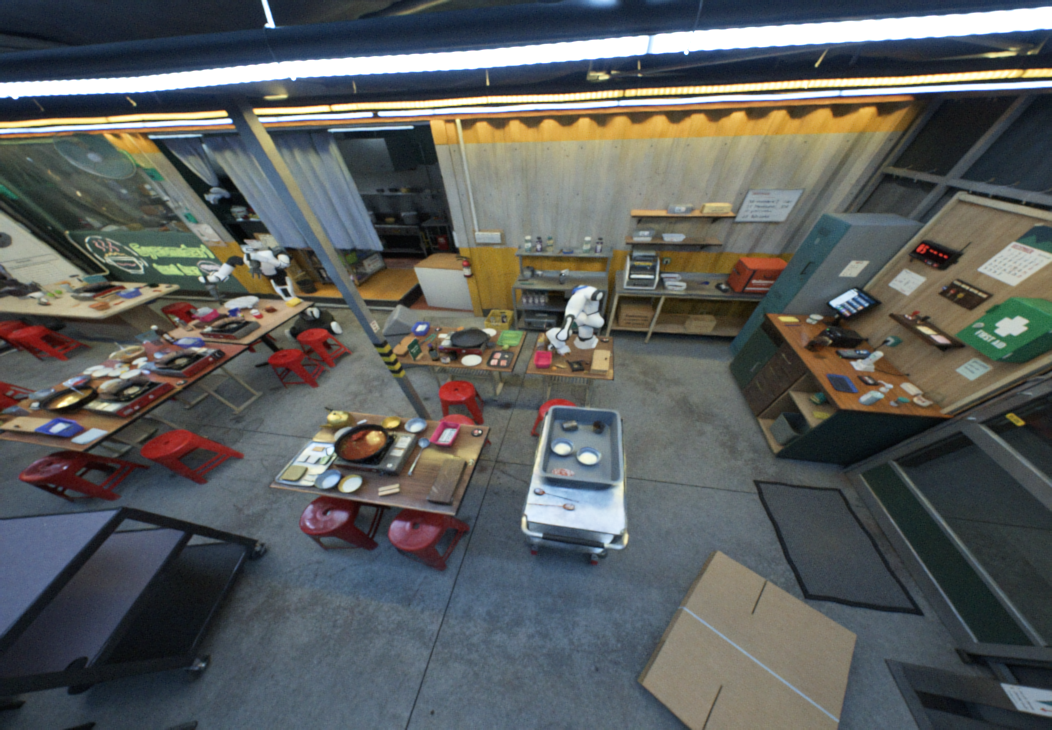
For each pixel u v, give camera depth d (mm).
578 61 1740
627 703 1488
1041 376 1441
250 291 4822
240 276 4611
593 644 1659
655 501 2264
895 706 1455
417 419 2042
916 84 1451
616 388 3222
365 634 1720
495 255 3688
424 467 1798
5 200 4133
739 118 2410
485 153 2862
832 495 2252
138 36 632
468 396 2616
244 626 1765
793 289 2622
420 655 1645
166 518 1518
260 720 1481
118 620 1323
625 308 3639
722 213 2804
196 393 3362
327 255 1443
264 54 385
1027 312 1458
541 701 1502
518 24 332
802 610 1672
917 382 1998
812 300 2626
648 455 2573
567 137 2699
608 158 2752
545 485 1558
